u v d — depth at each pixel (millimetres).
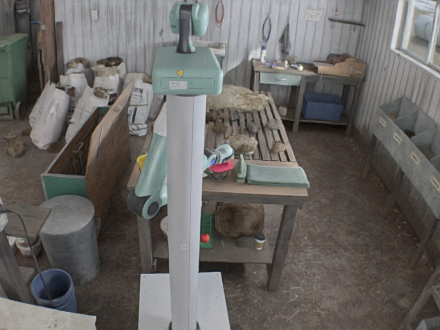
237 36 4354
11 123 4242
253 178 1897
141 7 4161
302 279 2377
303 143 4221
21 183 3115
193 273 1388
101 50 4430
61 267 2058
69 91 3742
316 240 2739
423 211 2757
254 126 2436
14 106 4283
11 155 3515
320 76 4060
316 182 3484
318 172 3654
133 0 4113
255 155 2179
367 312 2117
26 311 1266
